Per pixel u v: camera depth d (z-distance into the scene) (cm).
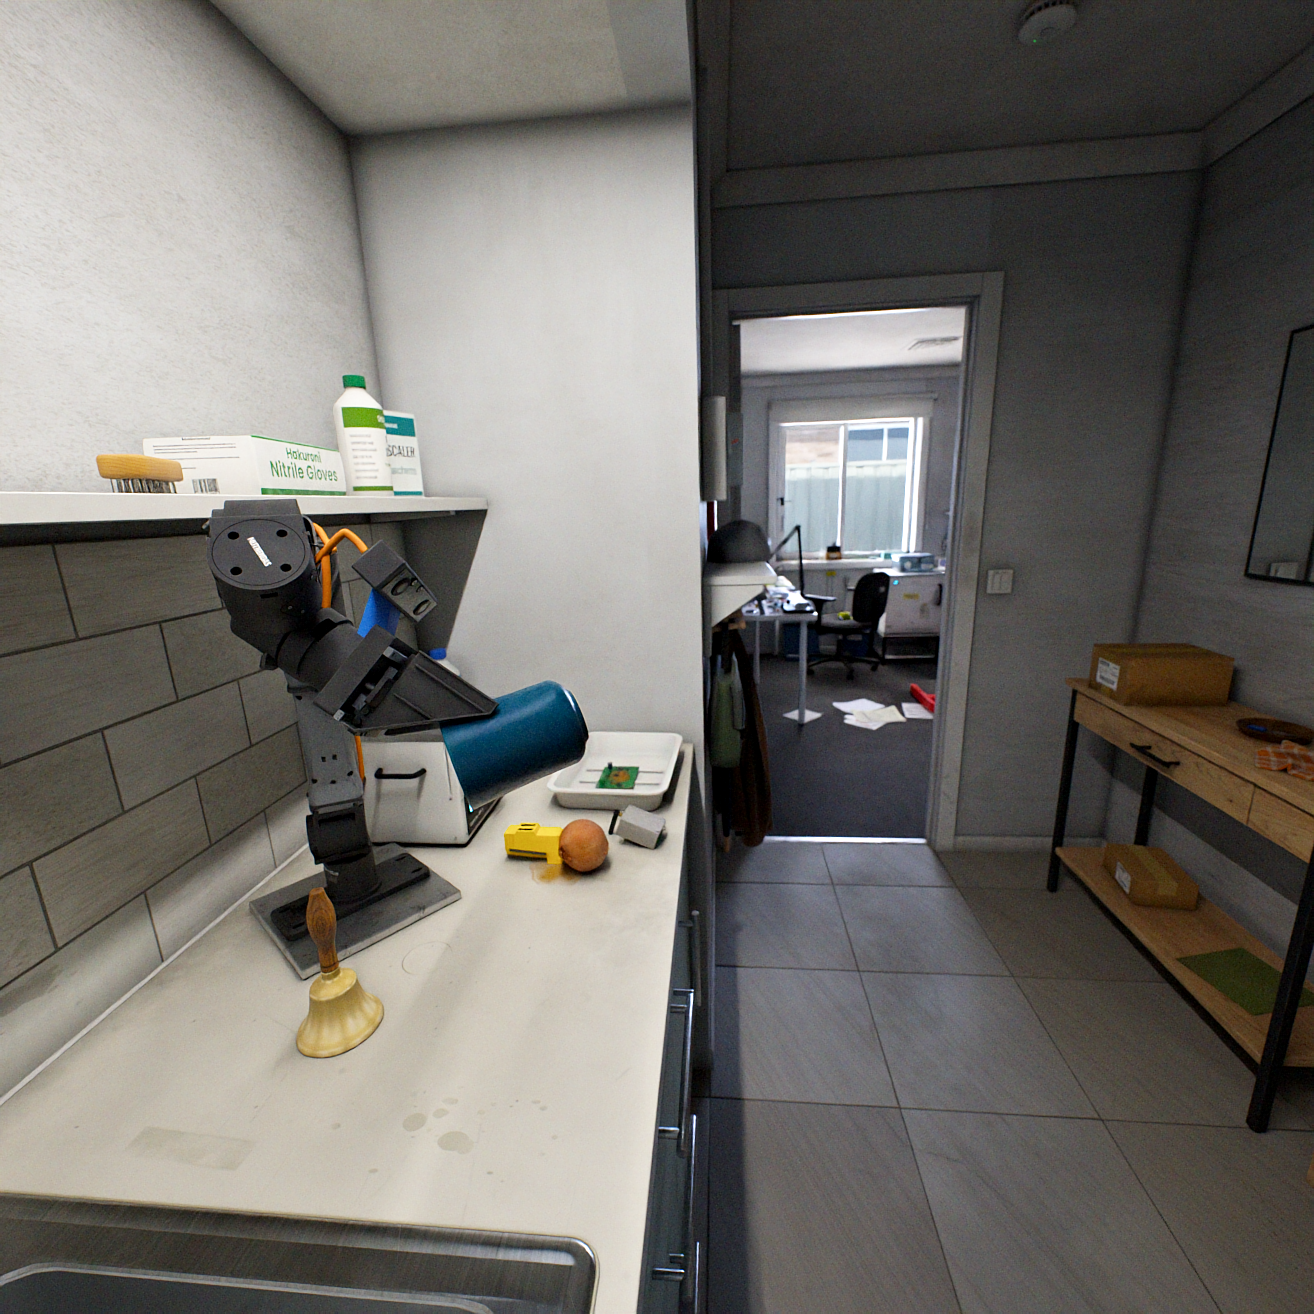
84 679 66.5
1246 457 180.1
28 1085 60.0
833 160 196.1
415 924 81.5
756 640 487.5
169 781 76.6
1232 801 145.9
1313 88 157.8
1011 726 242.7
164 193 77.7
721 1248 123.0
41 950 62.0
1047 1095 151.7
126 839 70.9
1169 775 166.2
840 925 214.5
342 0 85.7
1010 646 235.2
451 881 90.7
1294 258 164.5
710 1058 160.8
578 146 113.7
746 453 554.6
